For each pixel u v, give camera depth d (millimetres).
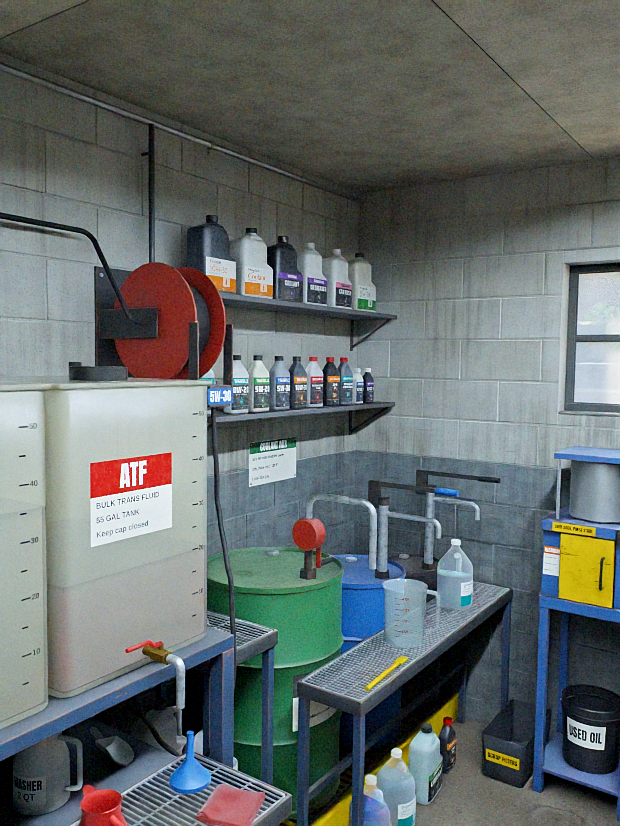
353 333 3870
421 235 3676
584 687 3193
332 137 2906
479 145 2986
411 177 3517
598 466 2895
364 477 3946
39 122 2260
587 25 1917
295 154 3152
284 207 3324
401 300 3762
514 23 1911
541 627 2998
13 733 1501
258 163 3115
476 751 3358
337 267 3365
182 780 1900
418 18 1891
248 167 3107
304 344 3513
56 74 2303
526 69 2209
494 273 3465
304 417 3547
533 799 2994
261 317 3227
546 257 3321
